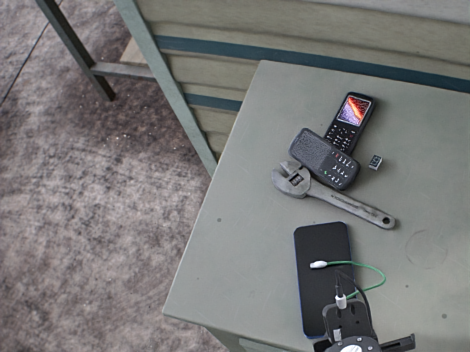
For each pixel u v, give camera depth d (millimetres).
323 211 965
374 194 966
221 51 1156
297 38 1076
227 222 977
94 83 2243
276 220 969
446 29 947
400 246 931
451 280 903
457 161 972
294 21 1023
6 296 2096
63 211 2194
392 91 1032
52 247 2145
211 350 1944
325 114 1030
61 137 2320
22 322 2052
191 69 1245
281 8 1006
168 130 2266
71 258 2120
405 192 962
